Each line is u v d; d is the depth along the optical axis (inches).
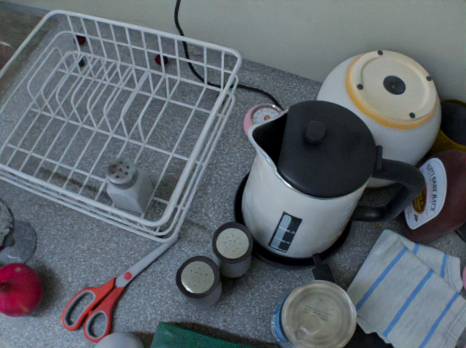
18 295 18.63
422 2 19.08
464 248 22.96
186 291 17.55
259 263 22.33
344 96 20.40
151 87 25.14
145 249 22.45
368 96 19.65
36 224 22.80
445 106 23.81
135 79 24.90
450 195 18.31
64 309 20.37
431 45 21.34
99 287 21.00
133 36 29.44
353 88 20.16
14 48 28.79
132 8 27.71
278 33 25.29
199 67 28.20
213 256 20.88
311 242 19.15
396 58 21.02
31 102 25.52
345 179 15.07
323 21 23.01
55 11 23.99
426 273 21.85
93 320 20.60
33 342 19.85
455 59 21.46
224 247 18.46
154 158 24.95
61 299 20.99
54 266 21.77
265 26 25.13
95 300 20.67
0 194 23.54
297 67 27.60
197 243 22.72
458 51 20.86
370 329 20.34
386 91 20.18
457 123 24.66
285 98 27.24
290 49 26.24
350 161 15.35
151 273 21.88
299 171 15.15
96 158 24.83
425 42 21.34
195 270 17.95
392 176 16.09
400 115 19.24
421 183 16.34
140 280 21.68
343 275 22.14
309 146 15.53
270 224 18.79
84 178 24.21
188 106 25.76
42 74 27.73
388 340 20.09
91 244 22.44
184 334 18.82
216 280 17.81
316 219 16.75
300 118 16.16
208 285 17.66
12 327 20.11
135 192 20.22
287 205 16.46
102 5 28.40
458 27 19.45
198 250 22.54
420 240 21.92
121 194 20.12
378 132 19.71
